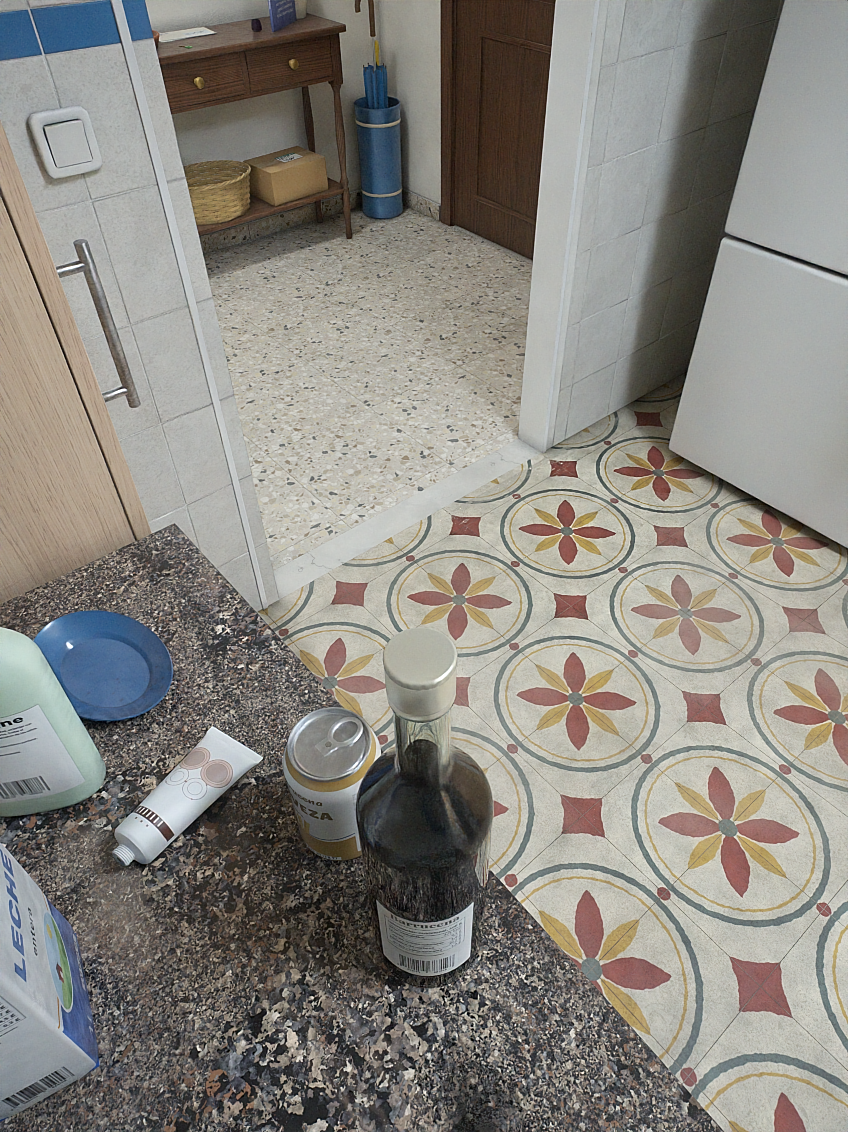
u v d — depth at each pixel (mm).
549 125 1853
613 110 1838
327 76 3121
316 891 560
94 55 1119
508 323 3023
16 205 611
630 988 1351
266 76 2966
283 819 599
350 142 3669
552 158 1889
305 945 535
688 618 1943
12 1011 399
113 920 548
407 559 2099
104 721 664
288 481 2341
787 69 1651
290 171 3260
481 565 2081
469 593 2009
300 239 3592
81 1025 474
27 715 527
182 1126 466
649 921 1428
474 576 2052
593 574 2054
